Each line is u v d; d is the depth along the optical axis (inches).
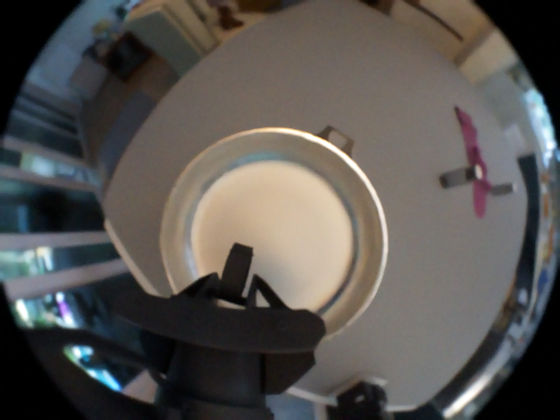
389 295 9.51
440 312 8.81
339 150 8.23
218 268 10.25
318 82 10.68
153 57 53.91
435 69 9.82
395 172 9.94
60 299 57.93
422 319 9.01
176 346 2.41
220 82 11.32
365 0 39.45
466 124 8.81
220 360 2.16
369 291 7.45
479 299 8.03
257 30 11.58
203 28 16.29
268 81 10.98
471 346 7.10
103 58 28.26
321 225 9.92
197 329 2.18
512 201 7.73
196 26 14.97
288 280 9.89
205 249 10.38
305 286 9.79
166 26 12.14
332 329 7.66
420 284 9.30
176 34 14.59
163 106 11.71
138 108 50.74
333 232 9.84
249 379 2.06
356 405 6.25
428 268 9.31
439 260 9.23
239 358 2.35
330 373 9.39
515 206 7.51
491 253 8.25
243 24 27.84
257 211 10.24
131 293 2.51
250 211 10.28
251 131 8.16
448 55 13.08
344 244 9.75
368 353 9.27
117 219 11.52
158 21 10.52
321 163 9.27
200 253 10.39
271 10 49.55
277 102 10.81
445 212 9.39
